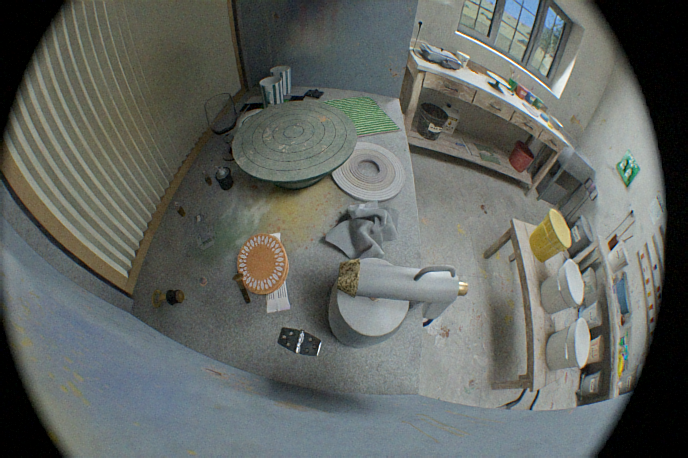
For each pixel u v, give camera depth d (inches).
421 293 8.03
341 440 3.86
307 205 19.35
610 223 32.59
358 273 8.10
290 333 14.04
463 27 48.79
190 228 17.82
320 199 19.71
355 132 18.66
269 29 23.23
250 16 21.17
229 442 2.52
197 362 9.02
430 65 46.80
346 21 21.70
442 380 40.65
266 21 22.09
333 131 18.61
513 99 47.34
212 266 16.15
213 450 2.01
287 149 17.23
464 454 2.29
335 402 8.62
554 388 31.14
